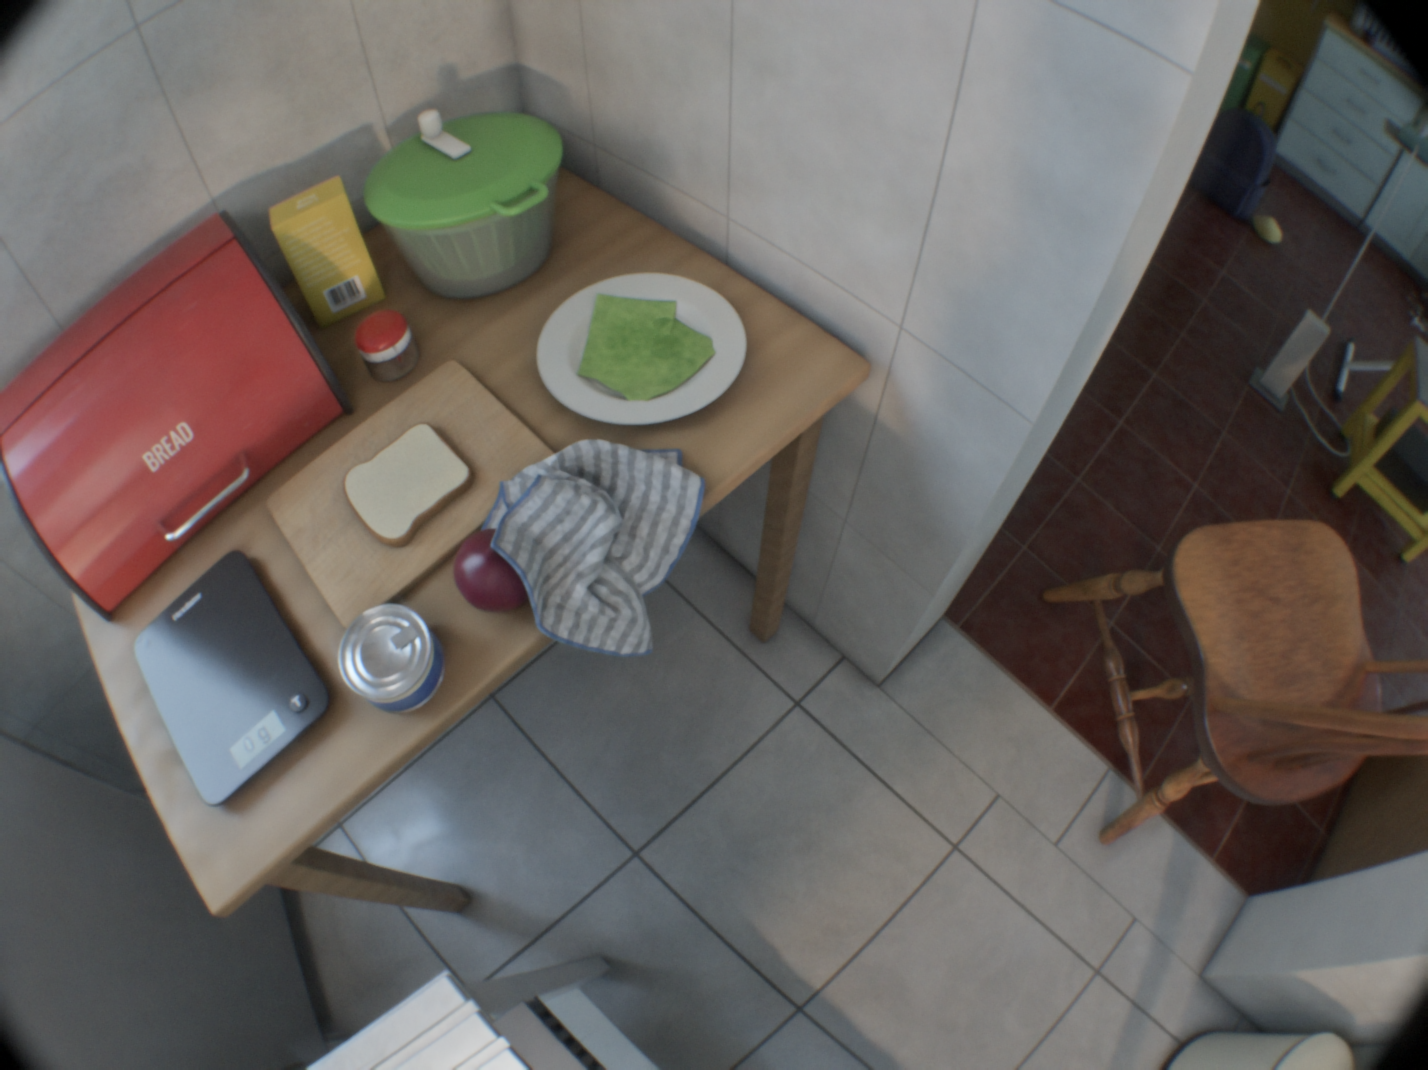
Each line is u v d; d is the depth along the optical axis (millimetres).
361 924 1173
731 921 1196
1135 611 1460
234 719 590
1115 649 1265
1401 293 2134
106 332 615
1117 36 370
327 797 578
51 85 451
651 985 1140
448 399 765
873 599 1196
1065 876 1204
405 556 676
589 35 771
